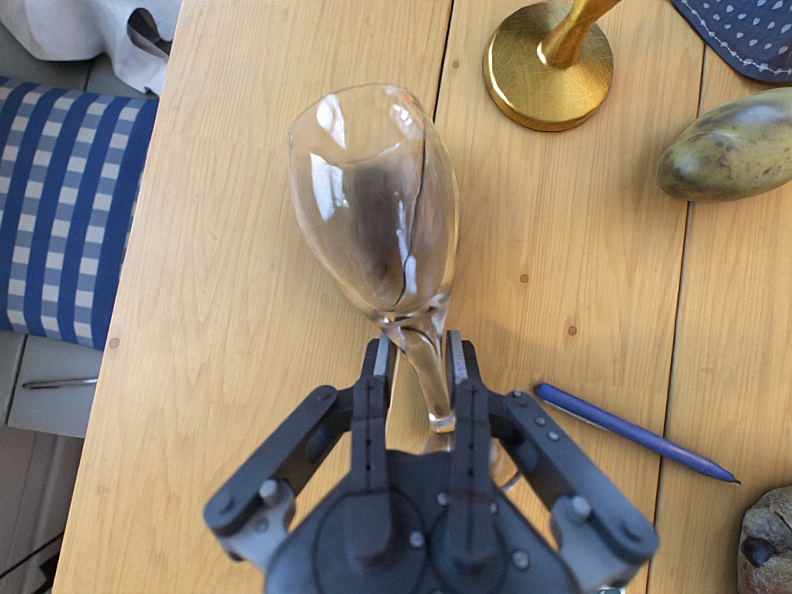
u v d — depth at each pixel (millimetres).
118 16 454
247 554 92
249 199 203
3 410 484
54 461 821
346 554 86
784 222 213
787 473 203
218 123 205
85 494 189
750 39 212
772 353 208
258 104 207
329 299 201
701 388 205
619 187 211
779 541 183
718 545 199
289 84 208
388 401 152
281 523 99
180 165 203
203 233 201
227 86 207
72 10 456
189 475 192
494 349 202
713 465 193
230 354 197
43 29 456
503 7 217
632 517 89
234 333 198
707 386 205
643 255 209
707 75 218
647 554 83
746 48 214
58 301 455
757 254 211
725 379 206
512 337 203
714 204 213
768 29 206
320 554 86
